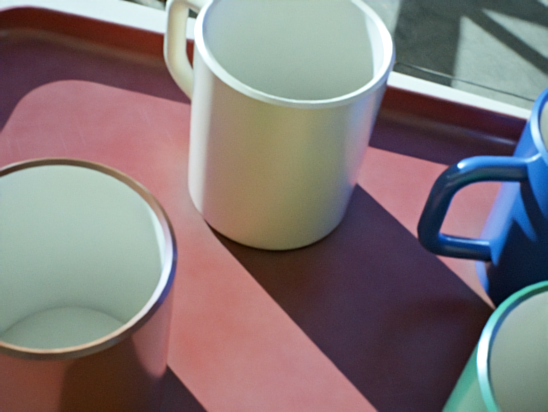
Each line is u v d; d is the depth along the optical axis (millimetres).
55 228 350
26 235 348
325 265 426
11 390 294
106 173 325
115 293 376
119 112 472
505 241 395
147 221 325
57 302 386
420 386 391
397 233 443
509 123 480
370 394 386
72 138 457
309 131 363
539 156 358
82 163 326
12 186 325
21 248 351
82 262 367
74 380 289
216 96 367
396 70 1621
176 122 472
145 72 493
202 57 365
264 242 419
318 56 429
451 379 395
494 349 322
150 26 525
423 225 392
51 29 497
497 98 1606
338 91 434
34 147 451
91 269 369
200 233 429
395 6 1738
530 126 368
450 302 421
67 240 356
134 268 354
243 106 359
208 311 403
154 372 325
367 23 397
